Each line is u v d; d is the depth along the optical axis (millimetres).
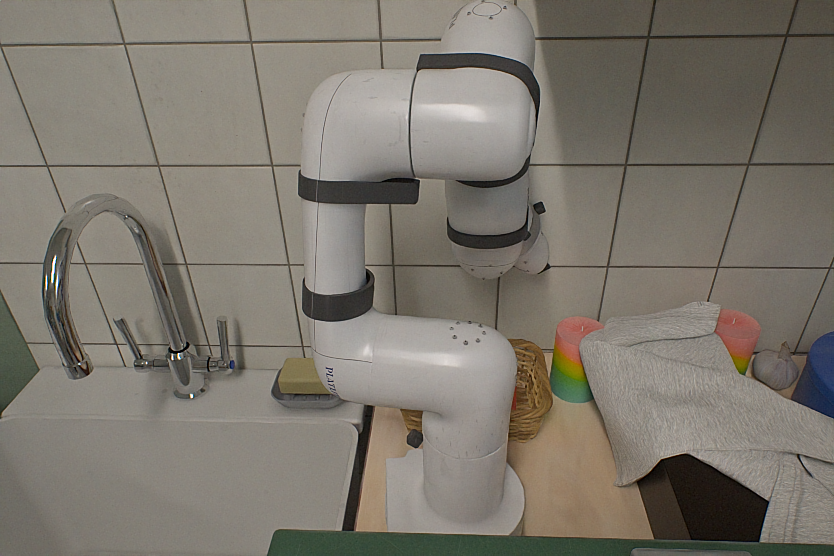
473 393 464
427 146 408
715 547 336
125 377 920
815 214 753
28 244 831
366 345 474
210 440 857
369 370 470
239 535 960
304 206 441
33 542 906
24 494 892
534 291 837
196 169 757
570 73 672
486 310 858
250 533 957
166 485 909
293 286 852
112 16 660
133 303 880
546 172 738
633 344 717
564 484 686
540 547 339
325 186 425
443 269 823
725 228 770
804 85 668
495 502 554
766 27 637
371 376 471
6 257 845
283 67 682
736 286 817
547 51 660
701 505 541
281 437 847
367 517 654
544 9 637
